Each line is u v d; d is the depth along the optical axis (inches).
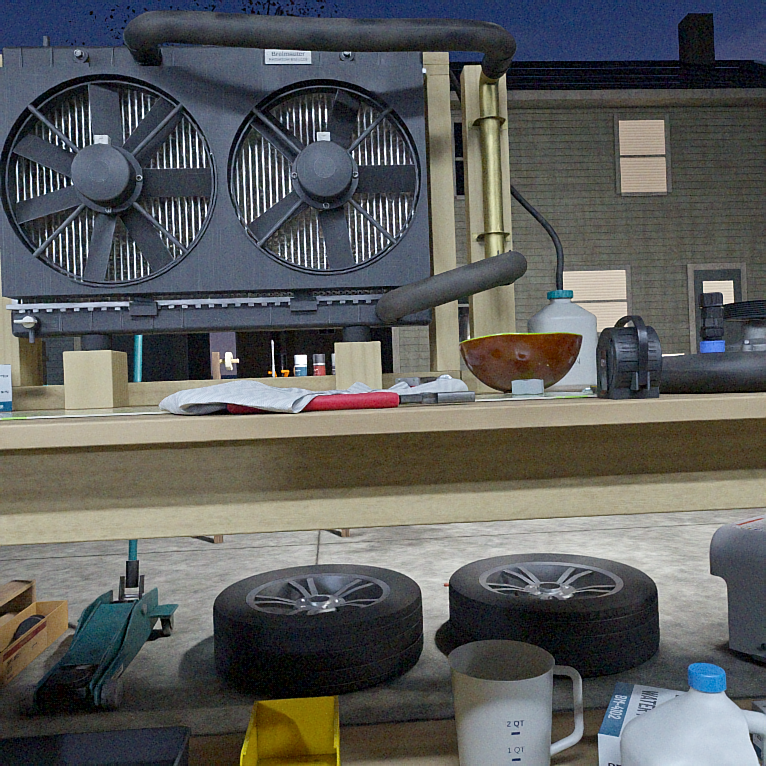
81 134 42.59
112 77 40.80
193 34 36.45
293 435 22.10
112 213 40.39
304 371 149.34
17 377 43.70
